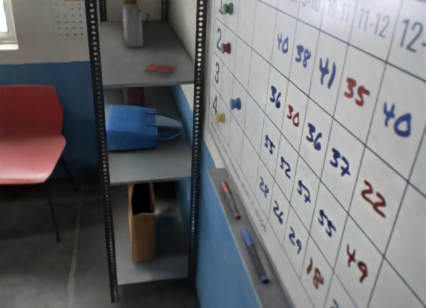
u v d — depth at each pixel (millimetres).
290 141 700
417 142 397
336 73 539
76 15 2275
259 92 844
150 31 2075
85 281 1932
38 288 1893
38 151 2245
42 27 2280
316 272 627
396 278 438
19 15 2233
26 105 2316
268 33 776
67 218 2354
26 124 2349
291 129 693
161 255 1940
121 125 1753
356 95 496
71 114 2539
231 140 1085
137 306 1804
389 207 444
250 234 880
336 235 561
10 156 2194
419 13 385
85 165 2717
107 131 1703
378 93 453
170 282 1928
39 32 2289
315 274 631
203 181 1570
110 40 1904
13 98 2297
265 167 832
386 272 455
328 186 576
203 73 1394
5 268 2004
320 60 580
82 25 2305
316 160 608
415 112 397
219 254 1356
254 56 864
